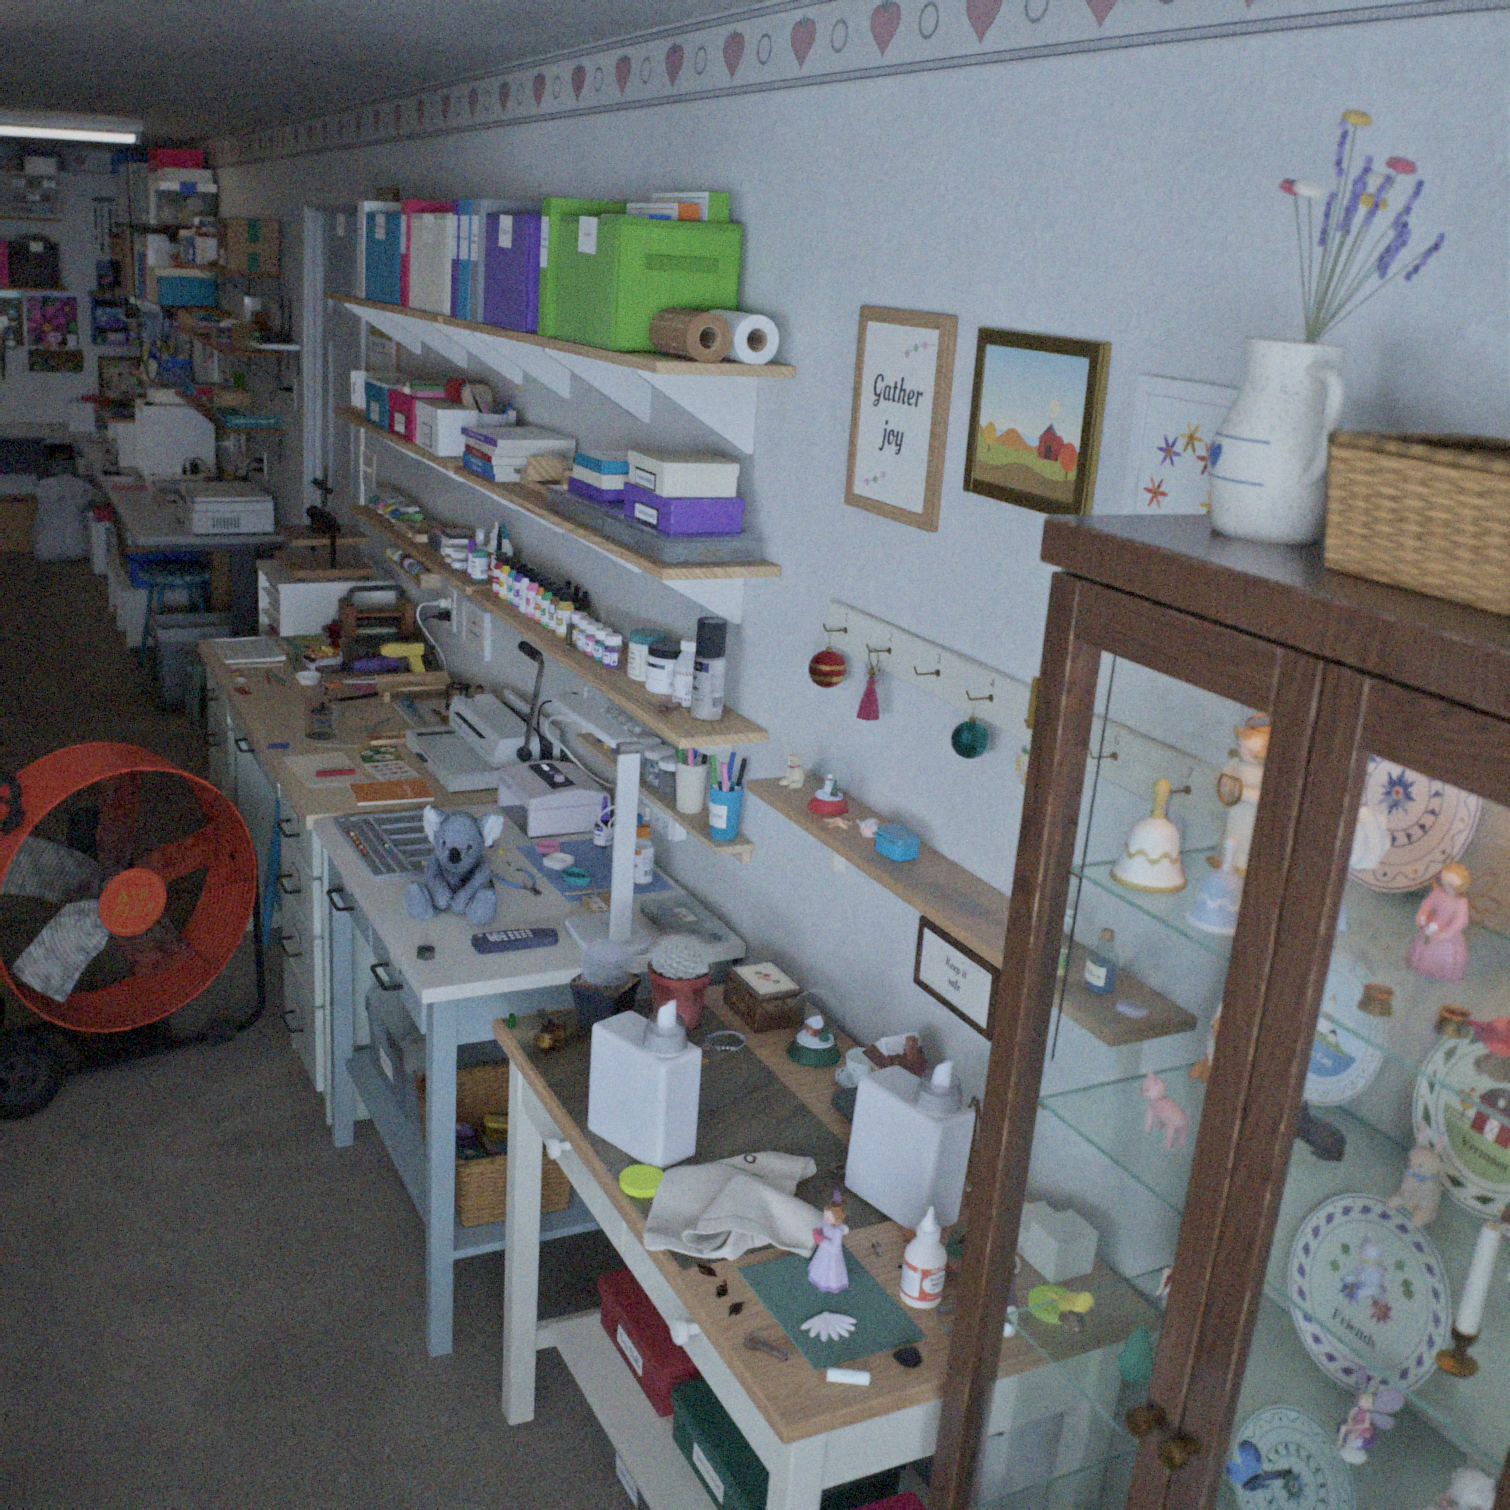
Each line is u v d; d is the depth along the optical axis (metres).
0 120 6.356
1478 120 1.403
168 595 7.351
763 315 2.665
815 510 2.553
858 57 2.338
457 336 3.669
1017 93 2.007
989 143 2.068
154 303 7.722
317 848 3.394
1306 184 1.232
